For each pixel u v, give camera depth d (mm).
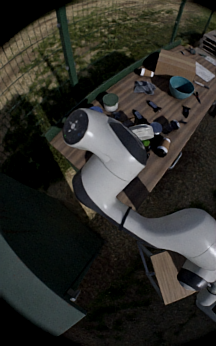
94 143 287
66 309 229
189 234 298
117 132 305
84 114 281
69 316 224
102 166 306
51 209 1023
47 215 827
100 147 290
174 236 309
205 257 295
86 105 997
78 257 630
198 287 345
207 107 1106
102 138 288
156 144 971
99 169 308
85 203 328
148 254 930
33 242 426
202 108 1096
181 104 1082
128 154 295
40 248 431
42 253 413
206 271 359
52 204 1185
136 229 337
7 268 236
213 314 993
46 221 724
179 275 391
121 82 1096
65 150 914
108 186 317
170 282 831
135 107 1036
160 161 943
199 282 346
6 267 237
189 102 1098
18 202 596
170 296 800
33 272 249
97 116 298
